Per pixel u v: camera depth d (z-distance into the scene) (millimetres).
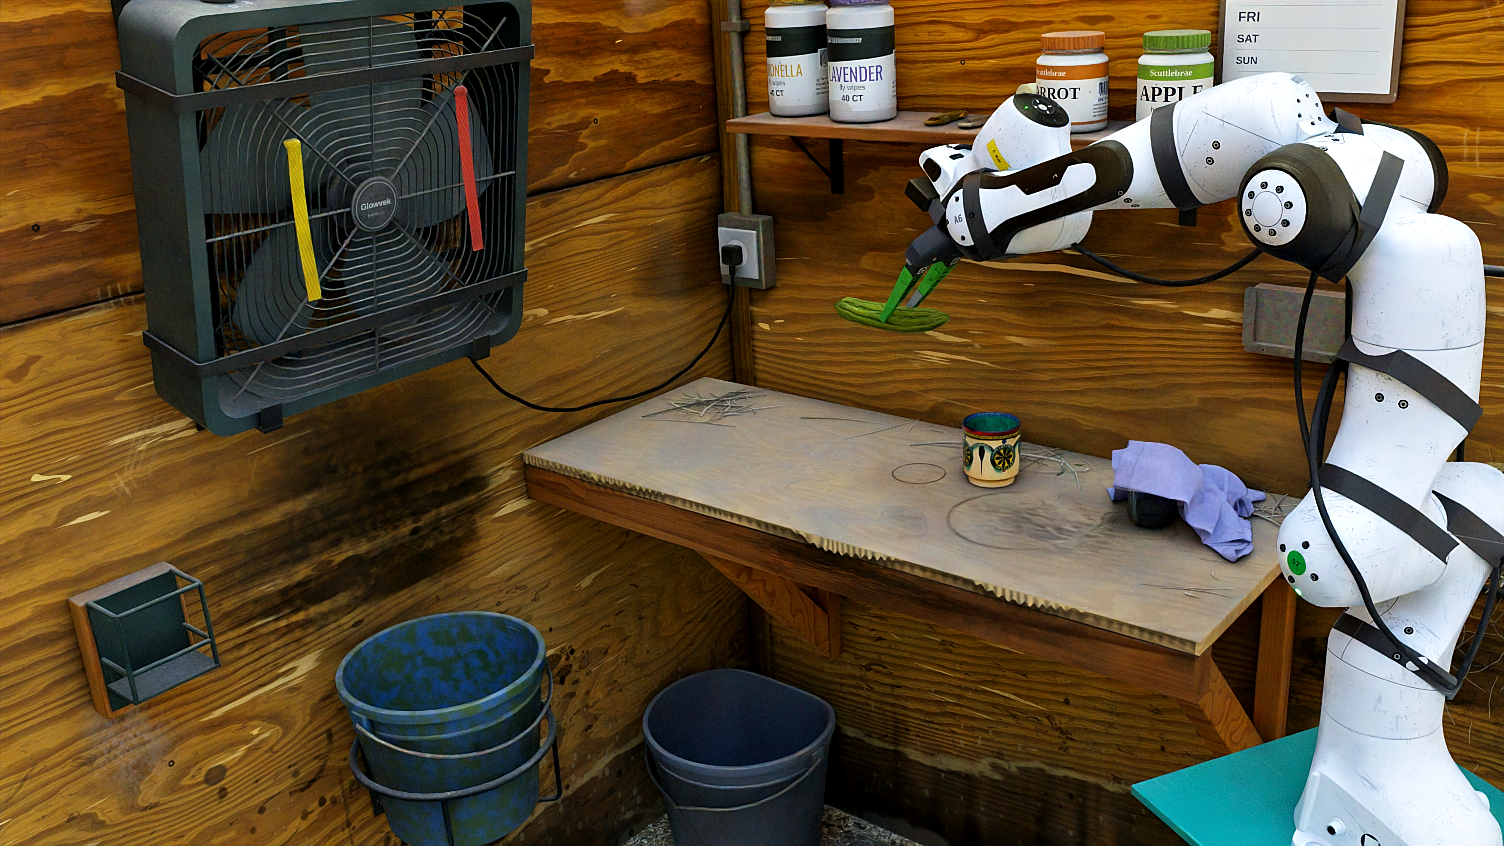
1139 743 2233
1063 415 2142
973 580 1763
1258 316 1853
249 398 1754
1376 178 1215
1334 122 1312
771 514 1993
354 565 2076
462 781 1928
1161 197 1400
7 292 1623
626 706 2616
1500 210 1661
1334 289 1817
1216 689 1778
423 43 1847
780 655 2718
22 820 1747
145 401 1779
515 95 1865
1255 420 1942
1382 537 1231
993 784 2461
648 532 2147
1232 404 1957
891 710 2568
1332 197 1194
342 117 1728
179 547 1851
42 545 1707
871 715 2606
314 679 2057
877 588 1874
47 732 1753
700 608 2736
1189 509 1816
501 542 2298
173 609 1815
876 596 1879
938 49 2091
